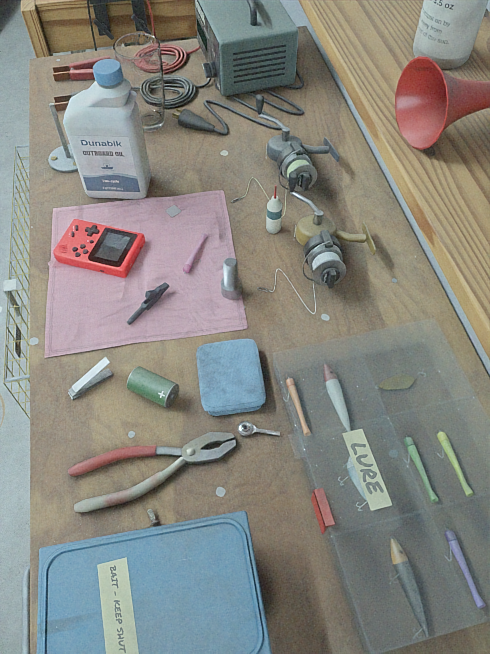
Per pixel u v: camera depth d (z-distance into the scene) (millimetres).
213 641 506
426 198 452
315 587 606
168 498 660
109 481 672
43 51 1616
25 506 1554
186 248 875
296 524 643
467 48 538
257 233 895
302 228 840
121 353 771
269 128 1042
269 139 1024
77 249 850
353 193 944
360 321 799
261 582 609
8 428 1683
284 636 580
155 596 527
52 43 1629
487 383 743
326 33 592
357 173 972
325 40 595
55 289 831
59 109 1069
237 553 548
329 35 588
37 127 1047
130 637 508
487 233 431
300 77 1097
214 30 1015
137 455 680
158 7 1610
